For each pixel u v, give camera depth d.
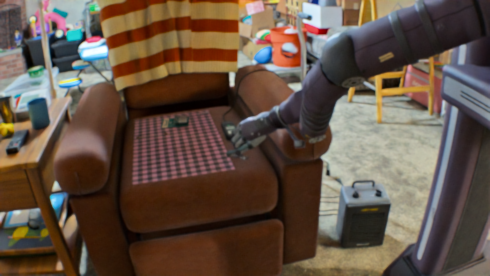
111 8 1.444
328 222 1.672
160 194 1.073
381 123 2.642
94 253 1.106
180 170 1.158
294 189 1.195
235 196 1.124
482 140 0.782
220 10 1.568
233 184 1.119
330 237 1.577
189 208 1.100
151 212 1.073
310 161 1.177
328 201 1.821
